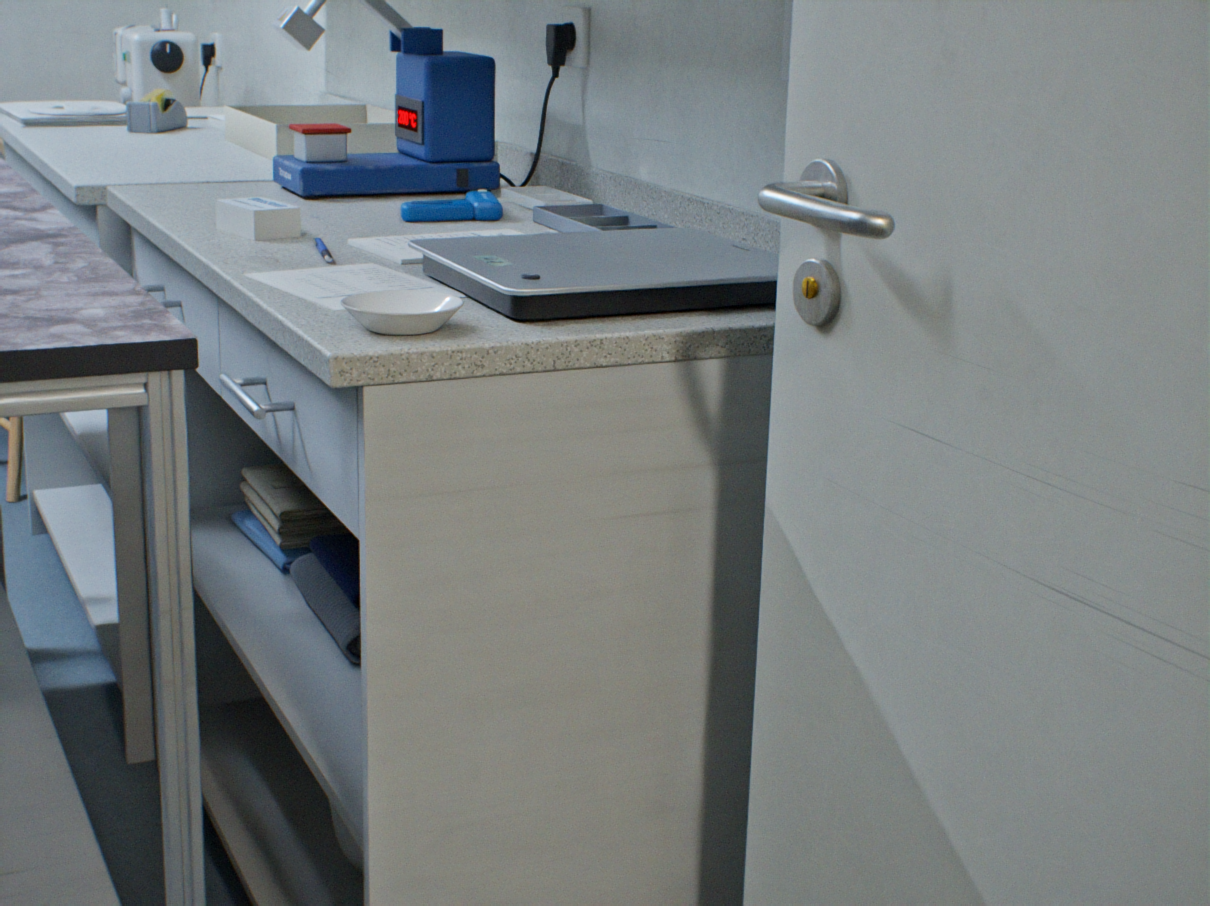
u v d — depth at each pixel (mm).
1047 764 1185
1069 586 1146
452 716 1556
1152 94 1037
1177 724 1077
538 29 2469
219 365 1953
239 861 2181
